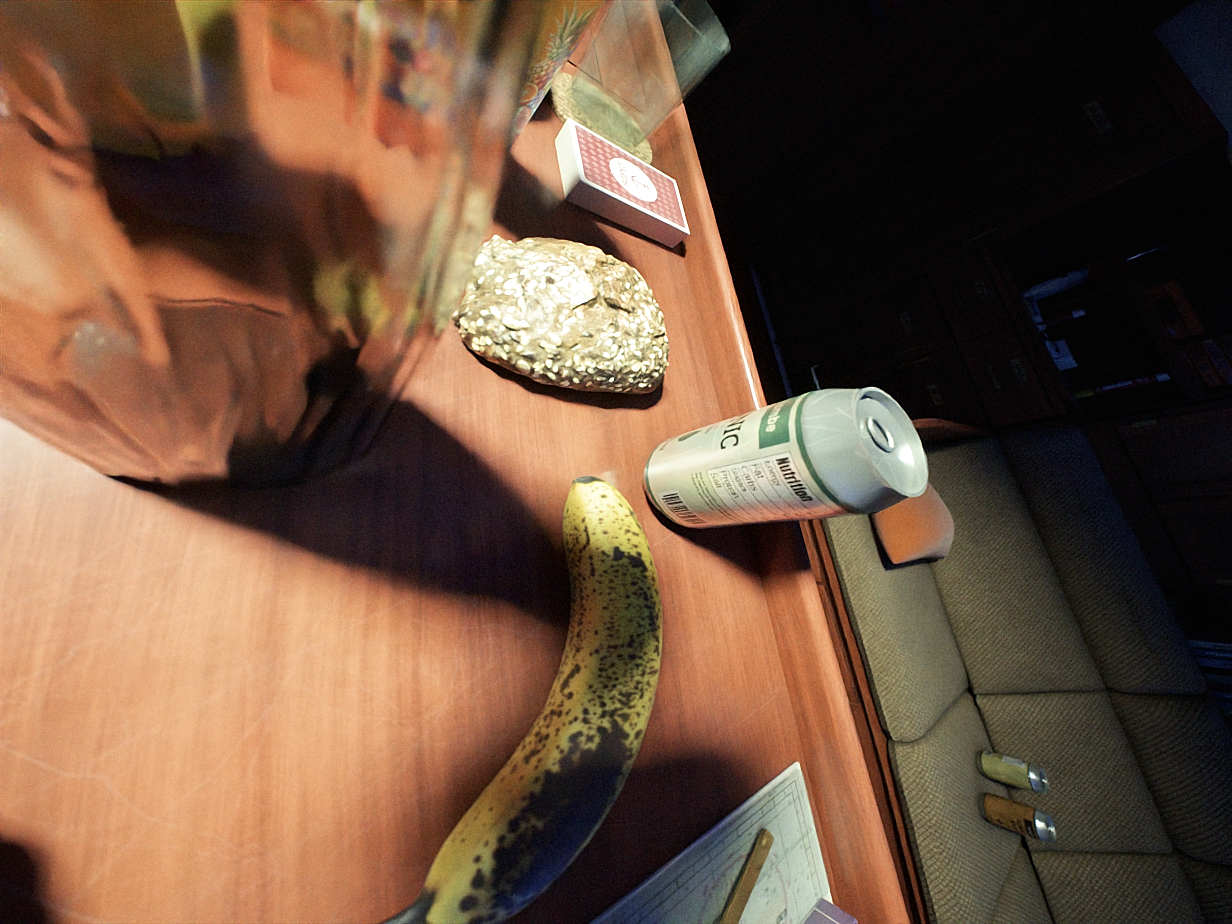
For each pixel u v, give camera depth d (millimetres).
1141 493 1243
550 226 244
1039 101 1261
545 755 131
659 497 203
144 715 103
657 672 152
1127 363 1442
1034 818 867
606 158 268
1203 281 1327
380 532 144
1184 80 1048
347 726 124
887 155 1507
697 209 311
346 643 130
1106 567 1061
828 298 1744
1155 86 1087
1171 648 998
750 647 233
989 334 1325
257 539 125
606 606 153
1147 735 994
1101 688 1060
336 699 124
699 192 313
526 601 167
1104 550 1070
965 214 1392
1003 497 1189
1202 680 986
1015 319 1277
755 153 1442
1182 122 1049
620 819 162
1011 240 1330
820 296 1771
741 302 1886
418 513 153
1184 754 955
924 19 1091
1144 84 1103
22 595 98
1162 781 976
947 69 1225
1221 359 1207
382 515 146
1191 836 940
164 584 111
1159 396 1385
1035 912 938
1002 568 1141
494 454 178
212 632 114
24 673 94
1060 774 1017
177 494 118
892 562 1063
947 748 943
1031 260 1459
